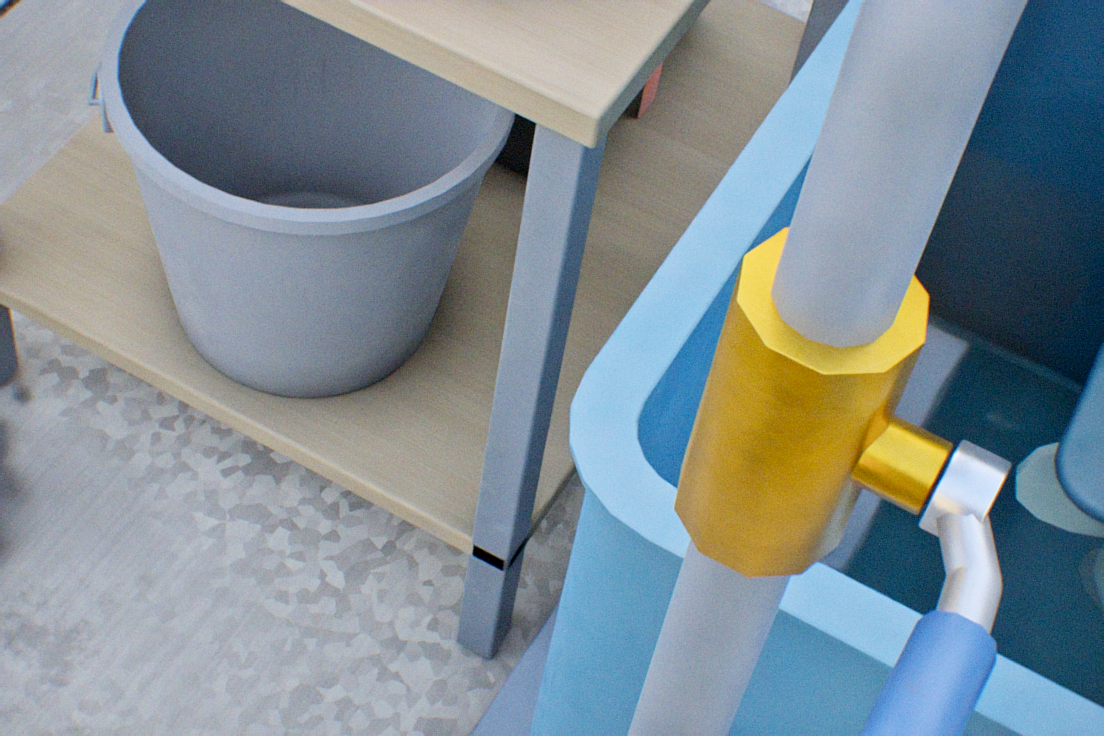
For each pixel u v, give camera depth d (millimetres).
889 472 429
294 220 1169
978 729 670
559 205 1042
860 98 354
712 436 437
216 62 1360
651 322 726
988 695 645
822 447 419
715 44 1650
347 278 1242
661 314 729
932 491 432
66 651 1388
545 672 841
